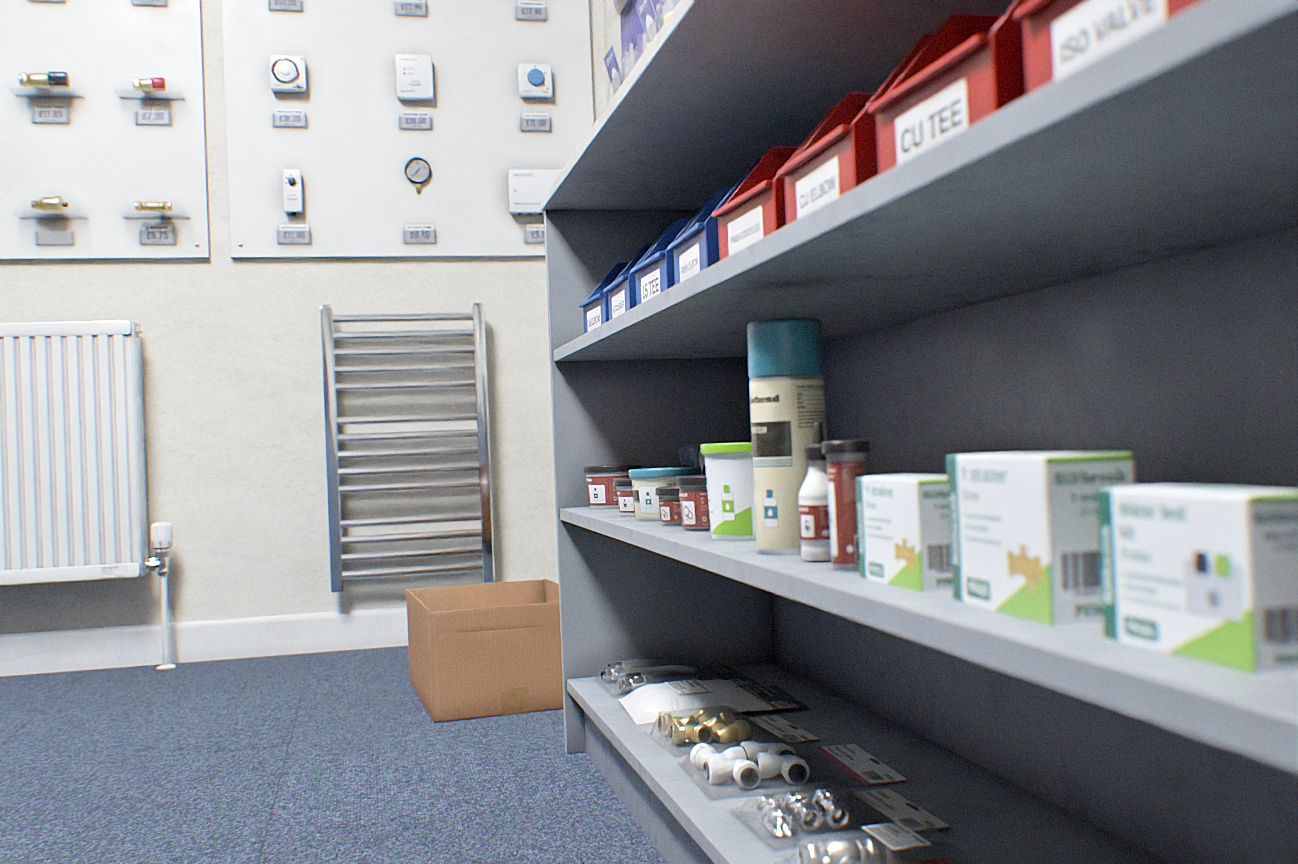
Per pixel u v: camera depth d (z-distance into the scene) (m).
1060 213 0.763
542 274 3.189
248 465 3.015
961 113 0.700
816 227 0.811
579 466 1.945
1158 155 0.607
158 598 2.962
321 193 3.051
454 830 1.569
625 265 1.906
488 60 3.152
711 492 1.216
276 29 3.036
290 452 3.038
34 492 2.788
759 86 1.307
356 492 3.008
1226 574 0.490
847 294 1.163
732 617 1.996
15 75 2.900
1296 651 0.481
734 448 1.186
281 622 3.010
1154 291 1.019
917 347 1.456
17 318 2.906
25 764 2.008
